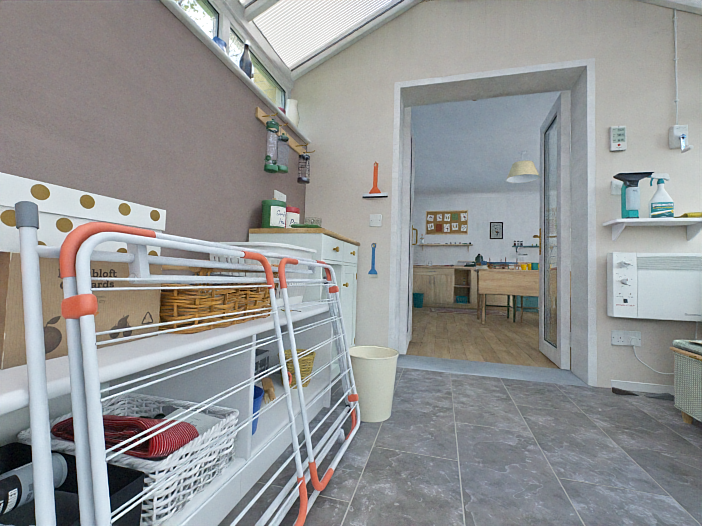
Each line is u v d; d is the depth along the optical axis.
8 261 0.453
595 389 1.872
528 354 2.679
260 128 1.846
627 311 1.817
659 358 1.850
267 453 1.027
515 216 6.599
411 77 2.306
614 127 1.949
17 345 0.462
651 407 1.629
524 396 1.729
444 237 6.937
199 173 1.389
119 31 1.037
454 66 2.233
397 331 2.392
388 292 2.268
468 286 6.242
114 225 0.484
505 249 6.615
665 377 1.838
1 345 0.448
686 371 1.426
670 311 1.767
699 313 1.734
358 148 2.380
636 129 1.938
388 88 2.345
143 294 0.661
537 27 2.109
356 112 2.399
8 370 0.445
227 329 0.793
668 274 1.778
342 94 2.435
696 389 1.369
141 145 1.119
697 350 1.364
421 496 0.926
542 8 2.107
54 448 0.684
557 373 2.149
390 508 0.875
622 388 1.878
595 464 1.112
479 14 2.208
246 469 0.916
